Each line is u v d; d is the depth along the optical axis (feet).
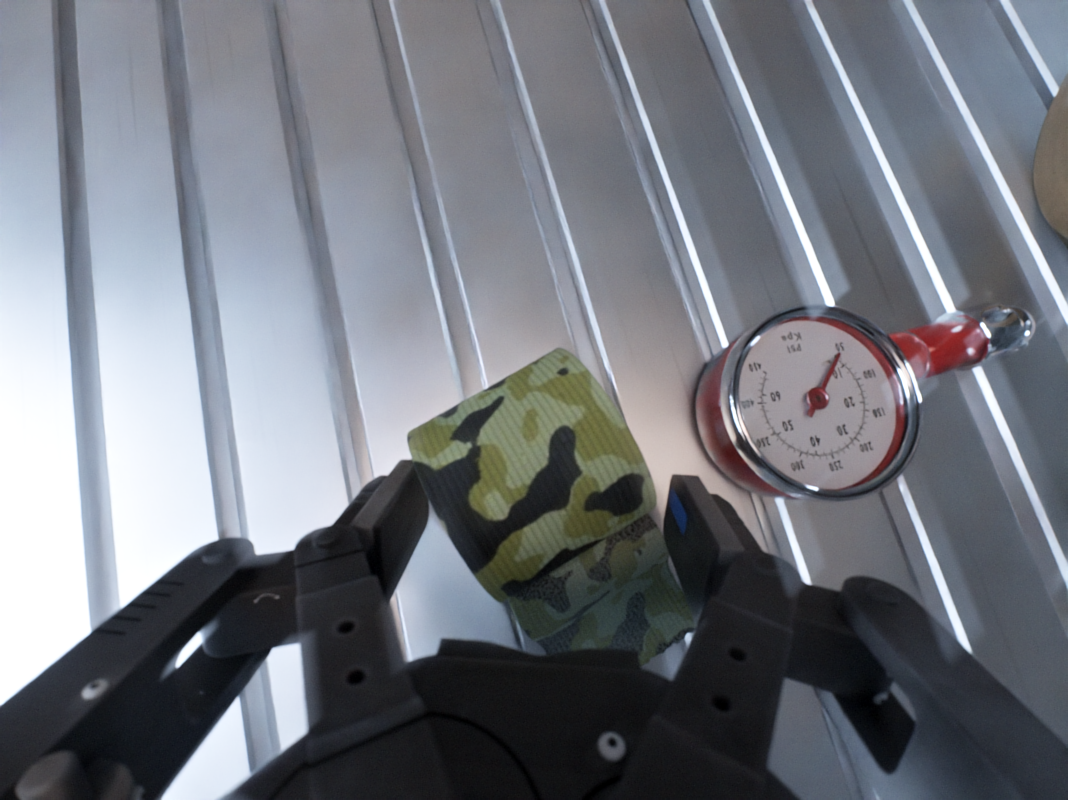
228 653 0.283
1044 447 0.548
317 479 0.531
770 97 0.638
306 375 0.555
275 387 0.551
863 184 0.614
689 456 0.541
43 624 0.498
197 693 0.262
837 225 0.601
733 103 0.667
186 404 0.546
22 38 0.644
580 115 0.628
